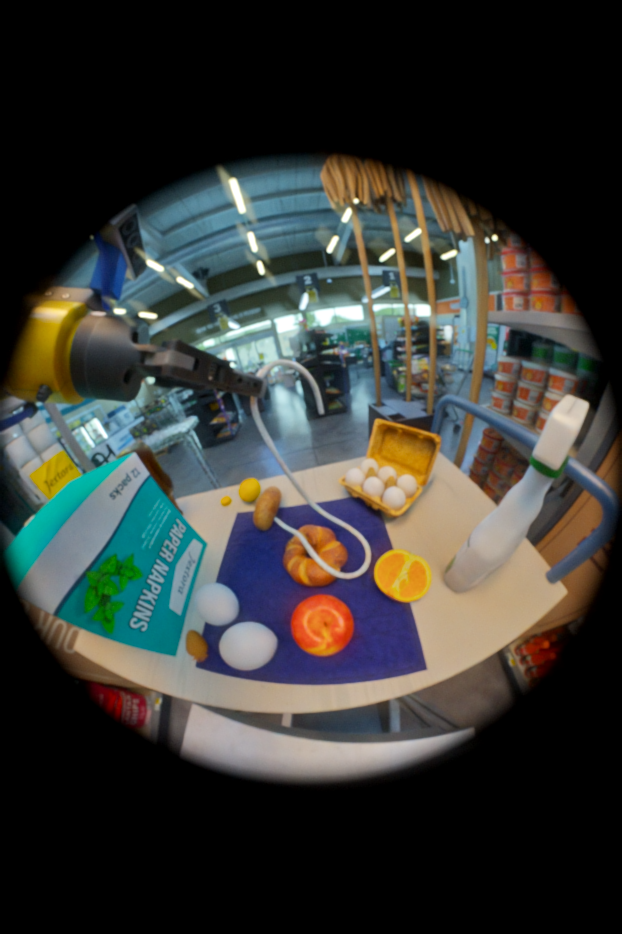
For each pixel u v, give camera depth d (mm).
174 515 295
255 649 157
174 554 268
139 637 145
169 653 174
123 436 4284
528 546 196
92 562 128
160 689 134
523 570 174
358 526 338
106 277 60
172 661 175
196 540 338
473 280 2803
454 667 124
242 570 306
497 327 3101
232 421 3705
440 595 204
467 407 311
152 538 232
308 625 161
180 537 295
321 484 463
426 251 329
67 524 111
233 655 150
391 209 315
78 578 105
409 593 190
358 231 386
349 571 272
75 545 114
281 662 177
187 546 306
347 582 258
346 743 111
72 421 4041
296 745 115
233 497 491
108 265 55
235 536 374
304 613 171
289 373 5725
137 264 83
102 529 154
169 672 159
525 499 113
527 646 286
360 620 208
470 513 293
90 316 65
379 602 221
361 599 232
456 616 173
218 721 143
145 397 8297
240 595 267
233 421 3708
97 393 92
